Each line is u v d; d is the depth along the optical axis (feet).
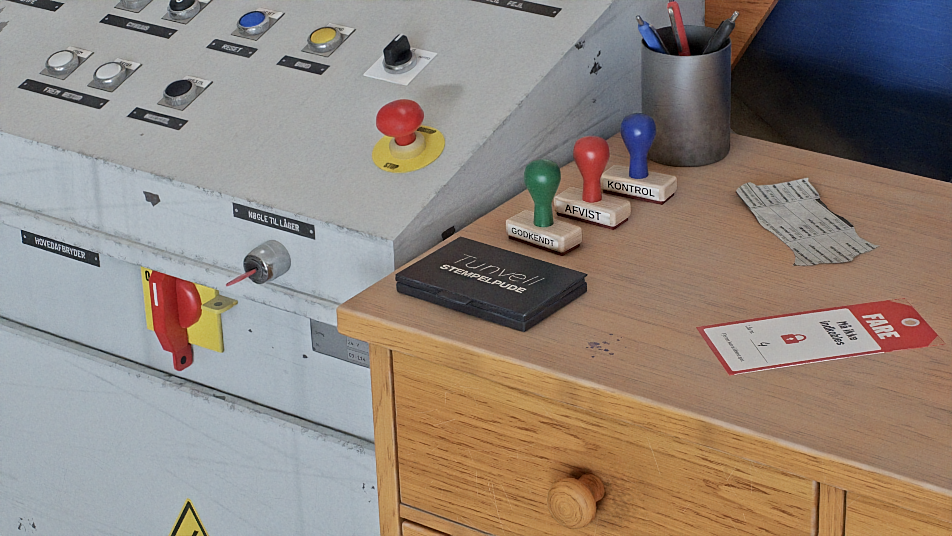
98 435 7.437
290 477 6.981
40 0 7.314
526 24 6.686
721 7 7.726
